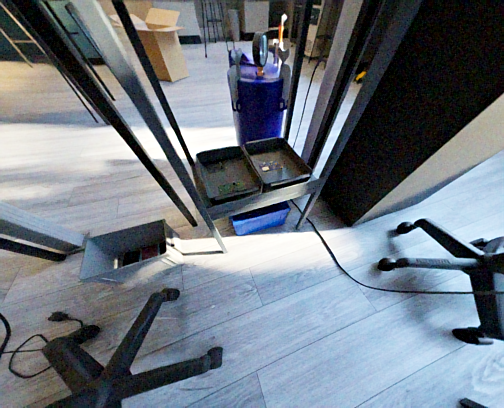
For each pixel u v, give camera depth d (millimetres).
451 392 403
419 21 330
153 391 400
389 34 214
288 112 467
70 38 1137
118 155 979
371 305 509
